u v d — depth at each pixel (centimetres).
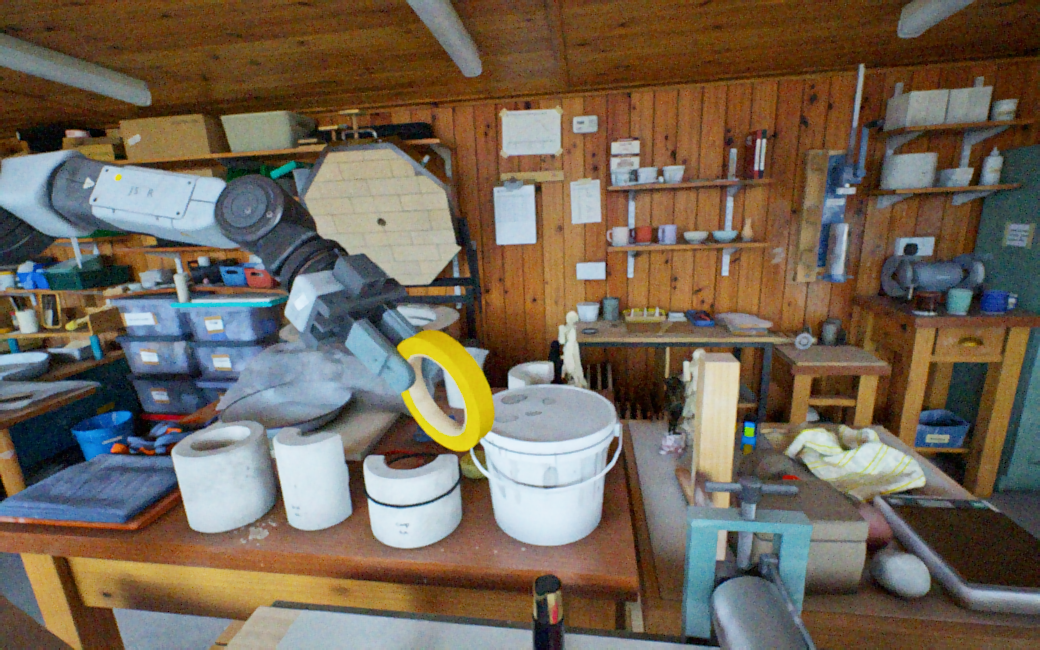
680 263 251.3
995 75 211.2
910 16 154.0
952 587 71.6
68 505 84.4
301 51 176.8
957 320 193.2
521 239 257.3
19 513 84.7
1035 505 206.2
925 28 153.3
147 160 248.4
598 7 150.5
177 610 89.7
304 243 44.8
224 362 270.4
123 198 47.4
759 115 228.6
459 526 79.8
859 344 241.3
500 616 78.9
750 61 205.7
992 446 206.6
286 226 44.7
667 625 73.3
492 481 77.3
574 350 122.3
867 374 206.6
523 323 272.3
